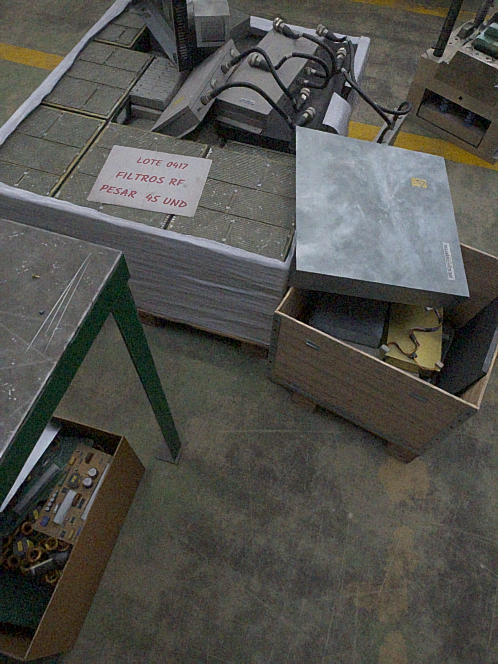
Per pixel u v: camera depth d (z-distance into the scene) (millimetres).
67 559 1005
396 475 1341
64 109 1385
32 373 534
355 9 2626
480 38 1815
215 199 1211
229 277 1188
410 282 1100
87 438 1194
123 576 1196
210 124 1472
